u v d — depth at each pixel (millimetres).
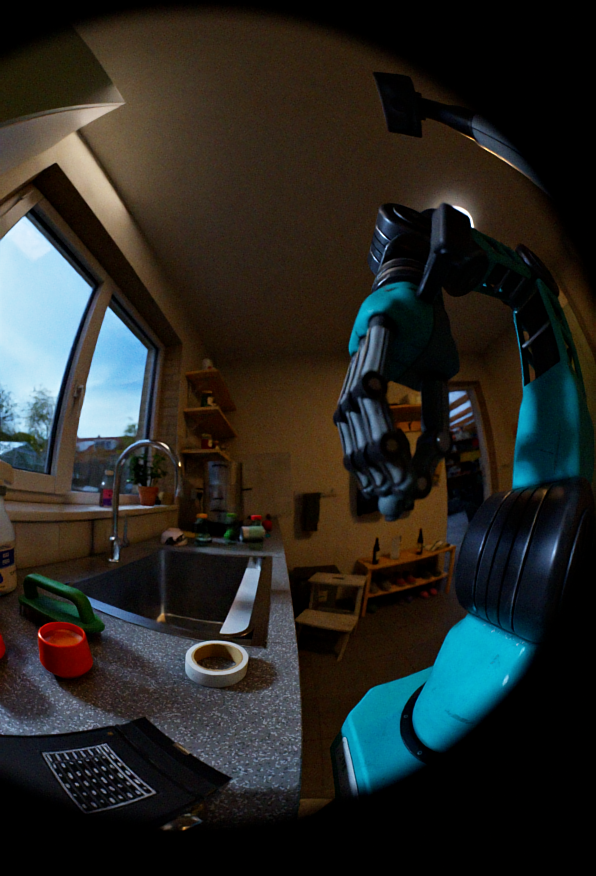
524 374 78
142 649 223
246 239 1152
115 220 839
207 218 1028
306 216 927
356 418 105
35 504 582
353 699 376
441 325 76
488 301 846
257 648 229
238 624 355
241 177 764
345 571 1553
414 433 1688
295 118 387
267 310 1761
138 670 174
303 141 499
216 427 1945
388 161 417
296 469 2001
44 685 100
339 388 2082
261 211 952
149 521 1045
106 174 703
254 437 2214
